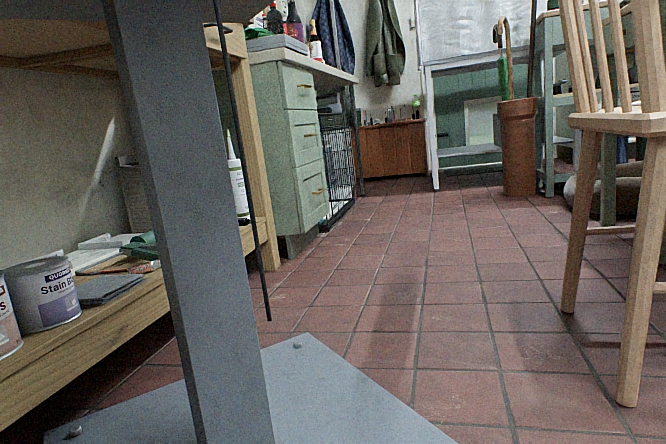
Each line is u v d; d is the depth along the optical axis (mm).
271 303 1334
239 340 655
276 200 1721
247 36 1638
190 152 588
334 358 947
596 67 3517
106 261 1222
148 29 547
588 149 942
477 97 3789
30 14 681
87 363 809
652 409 712
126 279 966
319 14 3874
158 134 566
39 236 1280
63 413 905
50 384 737
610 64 1530
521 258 1453
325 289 1394
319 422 750
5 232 1188
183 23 566
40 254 1279
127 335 907
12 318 712
